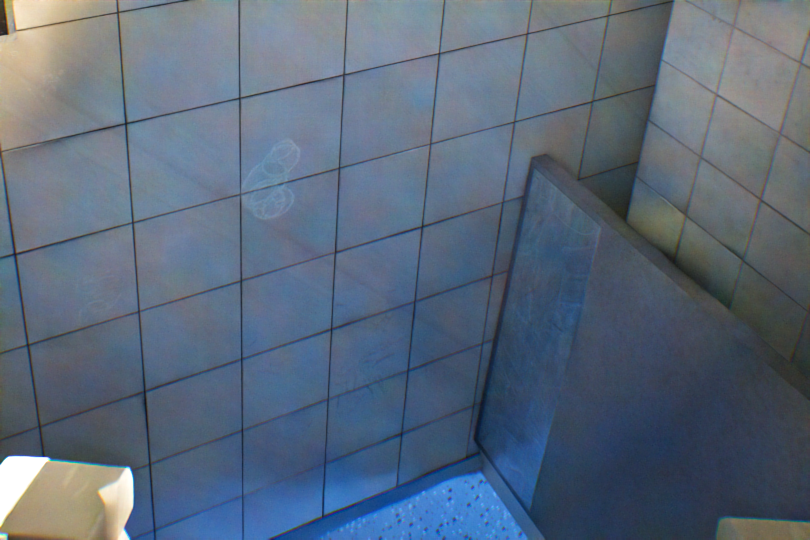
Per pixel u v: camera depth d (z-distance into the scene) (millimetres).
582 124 2012
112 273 1657
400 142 1813
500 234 2051
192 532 2040
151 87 1532
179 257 1705
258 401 1953
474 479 2415
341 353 1998
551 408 2011
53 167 1518
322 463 2128
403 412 2174
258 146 1673
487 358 2221
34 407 1711
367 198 1839
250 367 1901
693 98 1960
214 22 1530
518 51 1842
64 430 1764
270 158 1696
